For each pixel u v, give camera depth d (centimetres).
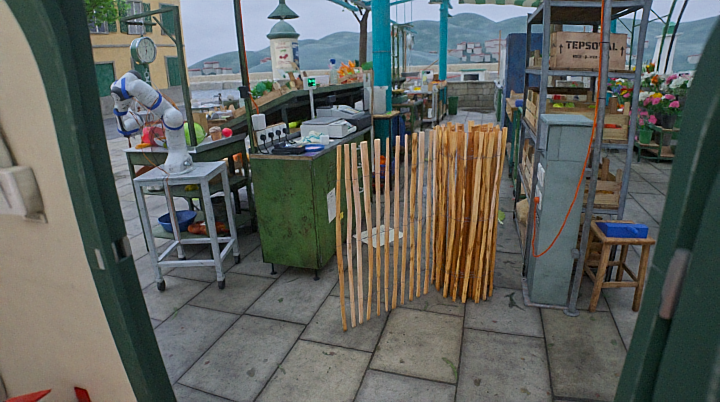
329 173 249.4
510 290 232.4
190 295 240.9
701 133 42.4
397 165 195.2
